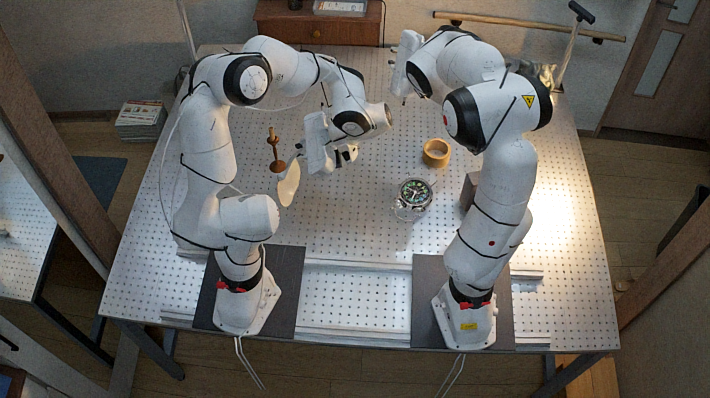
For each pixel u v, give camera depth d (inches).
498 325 53.18
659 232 96.29
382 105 53.55
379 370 81.10
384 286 57.62
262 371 80.76
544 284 57.54
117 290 56.73
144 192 65.27
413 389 79.15
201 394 78.01
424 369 81.13
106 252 65.33
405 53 55.23
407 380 80.06
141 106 108.36
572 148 70.14
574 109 105.36
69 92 108.93
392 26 92.18
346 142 56.01
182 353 82.11
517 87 34.66
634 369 69.86
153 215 63.11
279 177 58.26
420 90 51.07
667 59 94.64
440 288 55.87
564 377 64.02
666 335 61.78
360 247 60.59
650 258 92.66
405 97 57.54
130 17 91.37
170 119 73.22
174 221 43.07
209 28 94.11
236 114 73.56
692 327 55.30
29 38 94.32
